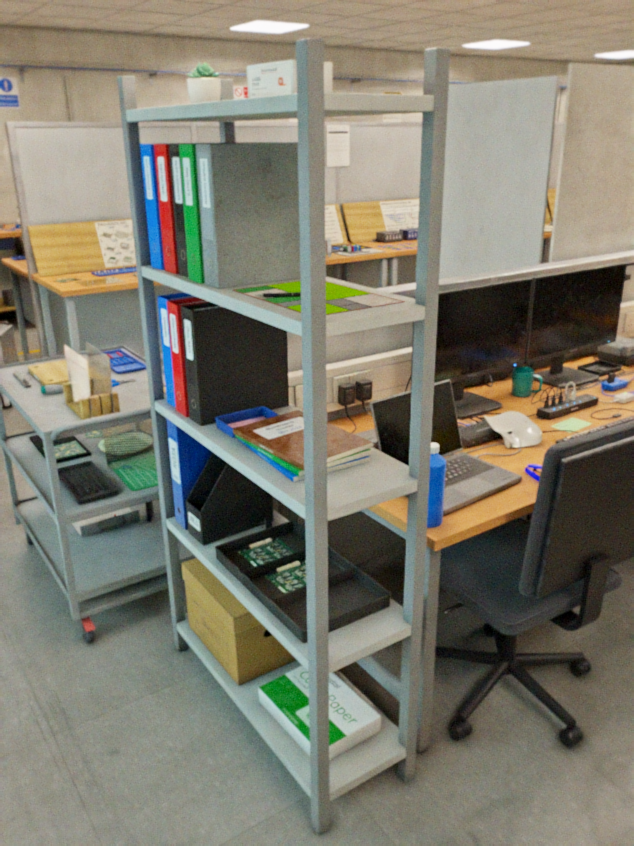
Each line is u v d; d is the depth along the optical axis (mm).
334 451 1717
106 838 1855
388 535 2881
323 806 1829
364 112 1392
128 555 2736
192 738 2161
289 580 1991
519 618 1943
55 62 6808
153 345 2131
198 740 2153
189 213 1753
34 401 2556
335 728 1963
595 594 1932
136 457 2705
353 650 1728
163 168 1831
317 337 1386
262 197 1711
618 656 2477
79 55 6903
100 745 2140
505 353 2625
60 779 2028
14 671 2442
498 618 1946
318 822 1839
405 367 2589
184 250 1843
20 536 3273
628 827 1867
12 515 3457
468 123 3285
